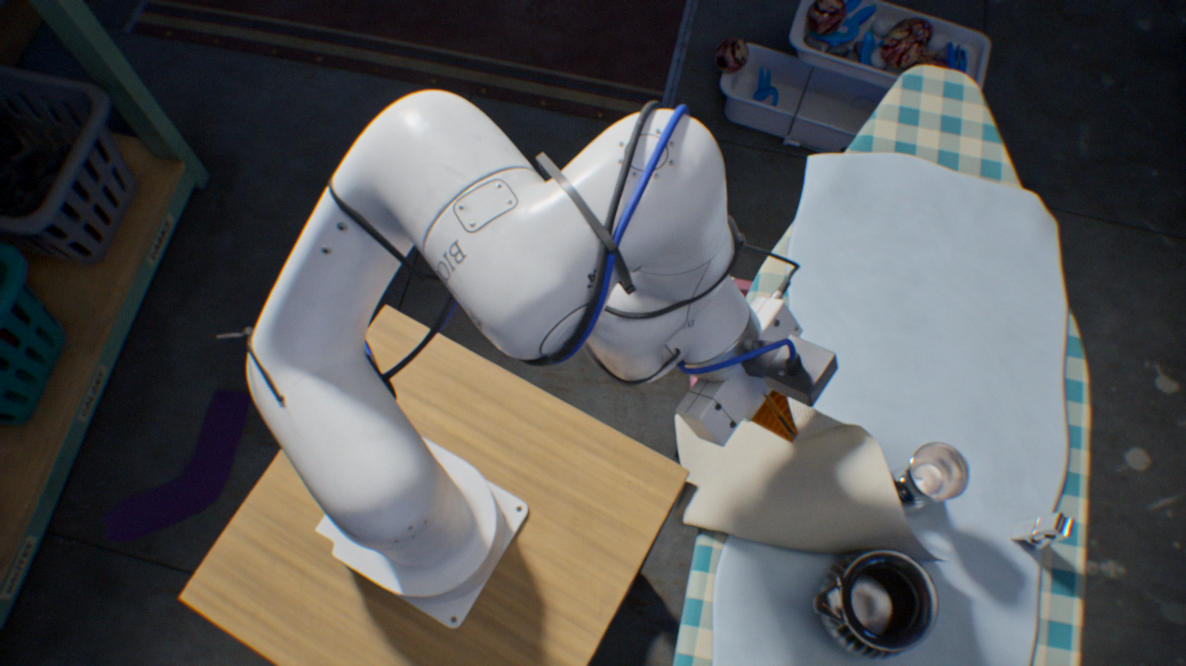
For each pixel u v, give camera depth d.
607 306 0.546
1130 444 1.762
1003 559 0.807
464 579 0.712
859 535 0.749
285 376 0.556
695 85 2.075
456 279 0.449
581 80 2.070
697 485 0.837
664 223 0.438
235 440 1.731
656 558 1.663
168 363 1.793
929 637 0.781
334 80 2.063
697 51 2.113
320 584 0.780
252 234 1.907
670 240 0.450
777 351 0.670
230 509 1.684
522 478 0.819
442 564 0.710
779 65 2.017
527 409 0.844
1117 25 2.177
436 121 0.459
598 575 0.787
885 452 0.845
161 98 2.039
